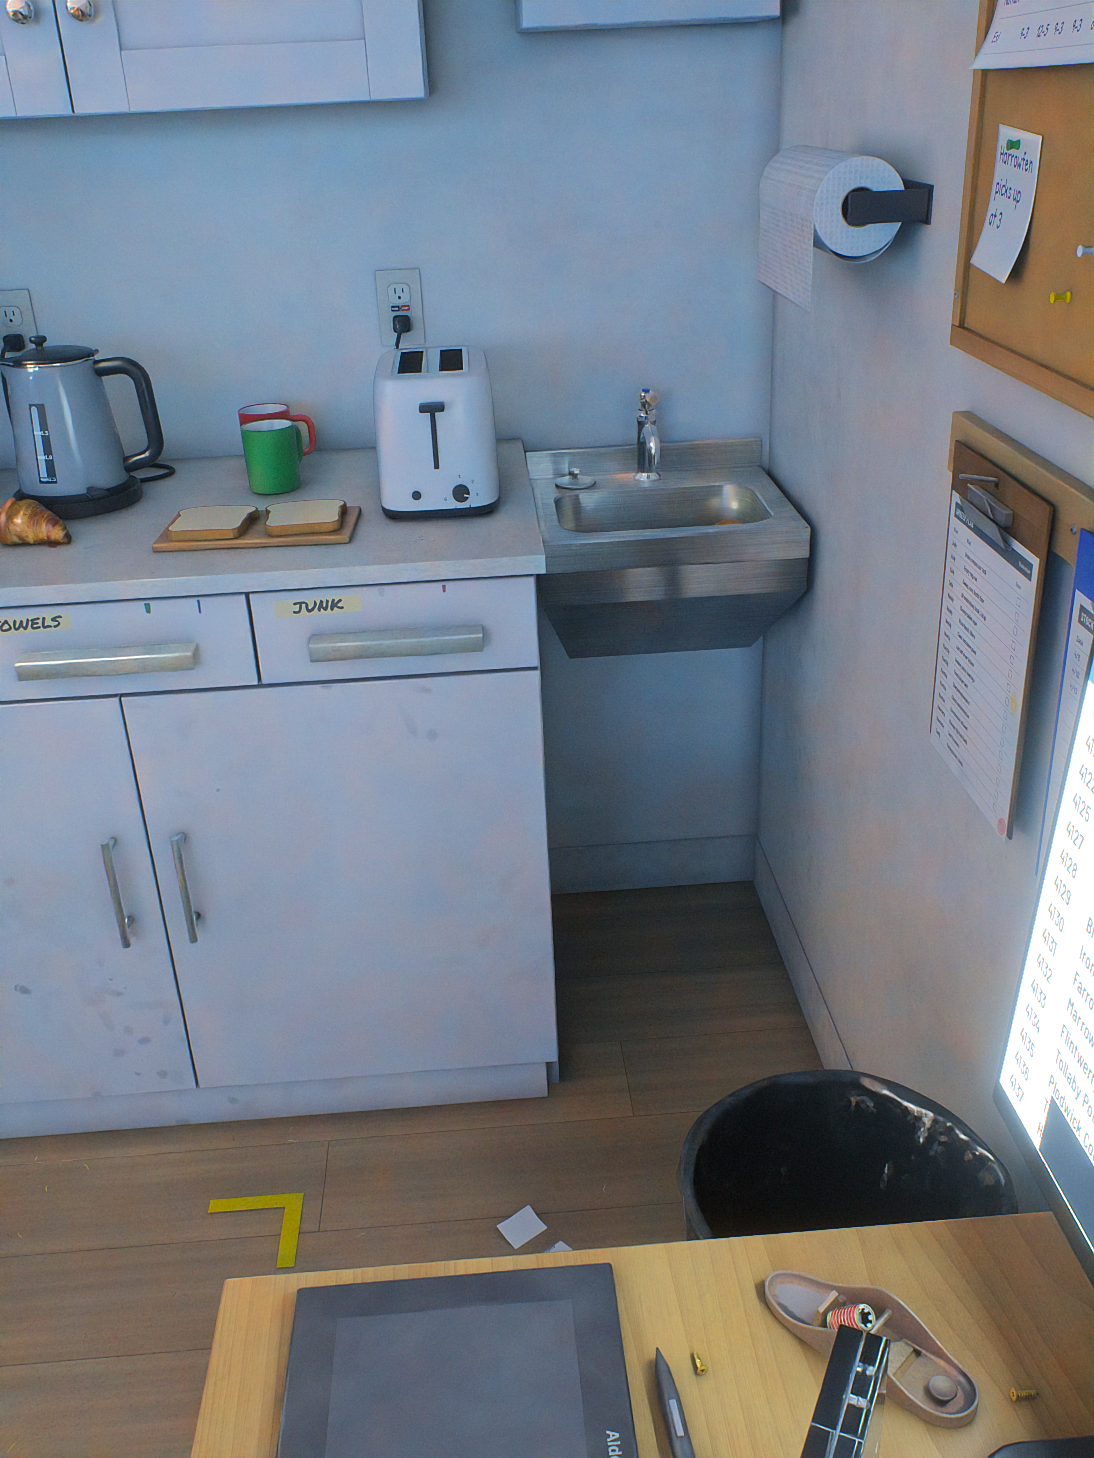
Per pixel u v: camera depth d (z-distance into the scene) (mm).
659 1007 2285
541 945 1948
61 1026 1955
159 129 1990
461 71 1983
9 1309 1770
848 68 1666
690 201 2082
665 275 2128
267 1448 751
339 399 2179
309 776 1804
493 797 1836
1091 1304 814
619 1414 751
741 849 2599
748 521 2168
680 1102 2071
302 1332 810
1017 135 1156
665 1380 767
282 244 2071
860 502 1740
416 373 1780
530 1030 2014
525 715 1785
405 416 1763
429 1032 2003
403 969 1951
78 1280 1809
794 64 1925
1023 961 773
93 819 1811
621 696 2445
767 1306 823
